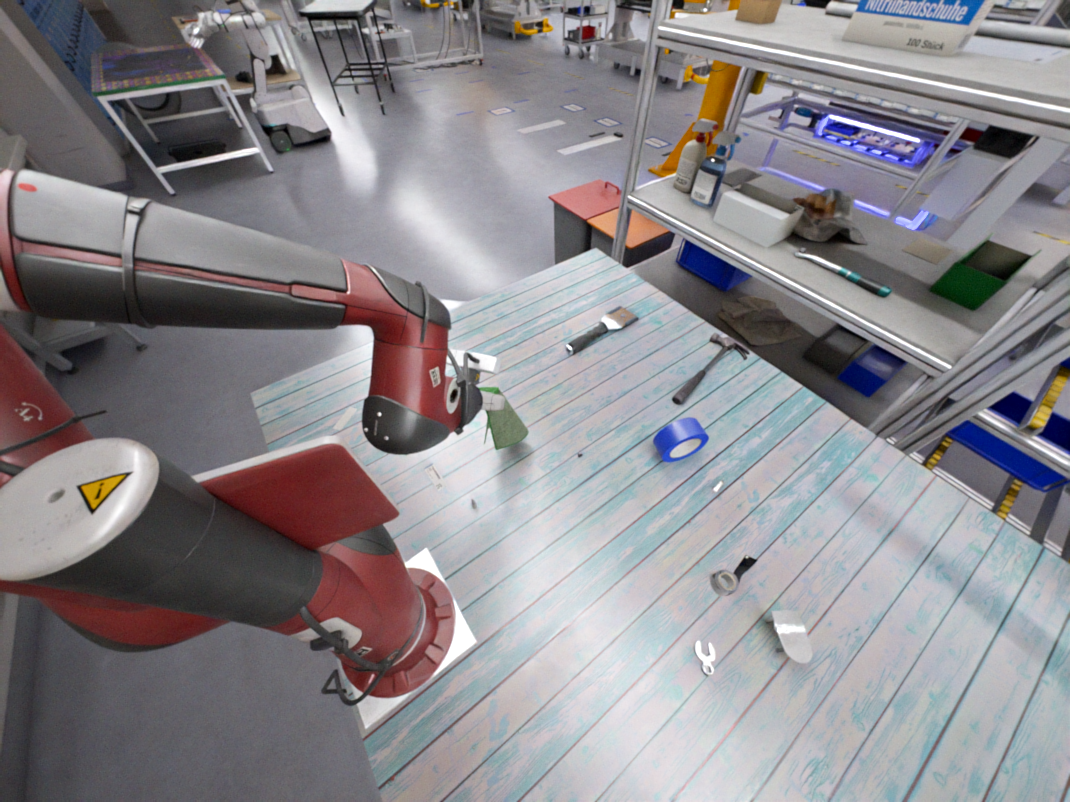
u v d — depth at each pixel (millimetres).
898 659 673
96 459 215
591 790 572
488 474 894
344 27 7638
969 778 580
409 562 760
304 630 386
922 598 733
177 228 264
